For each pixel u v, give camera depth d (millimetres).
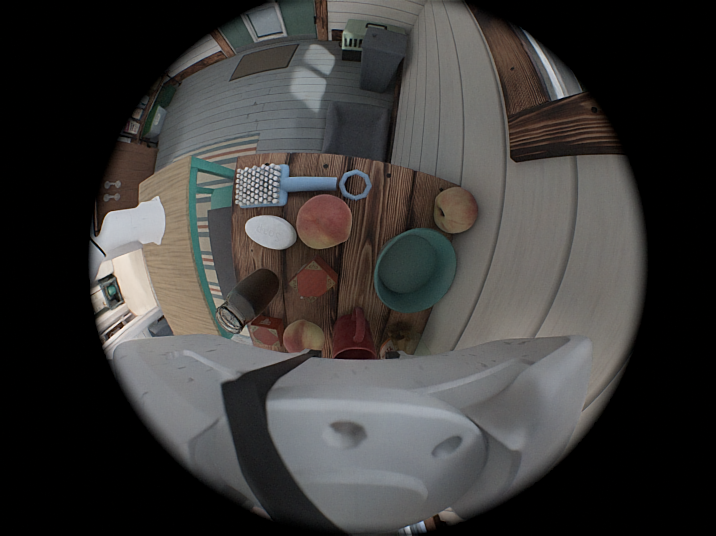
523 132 98
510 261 163
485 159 195
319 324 311
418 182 255
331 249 269
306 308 295
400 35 278
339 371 53
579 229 65
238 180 177
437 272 294
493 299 186
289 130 762
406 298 295
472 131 209
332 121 705
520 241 148
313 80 635
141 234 152
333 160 224
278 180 197
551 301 96
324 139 770
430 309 345
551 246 102
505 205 170
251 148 742
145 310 793
